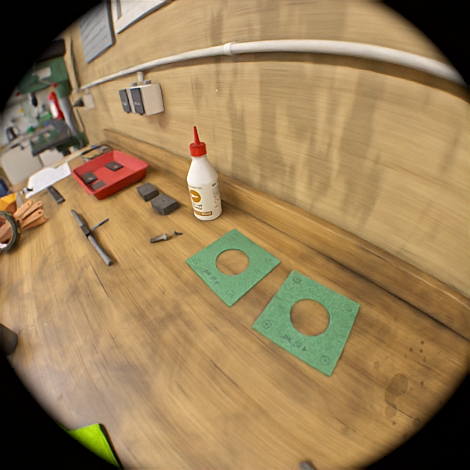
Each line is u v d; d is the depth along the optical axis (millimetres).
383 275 285
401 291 273
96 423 162
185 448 157
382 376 202
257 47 233
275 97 286
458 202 182
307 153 305
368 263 295
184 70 374
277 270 336
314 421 176
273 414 186
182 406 193
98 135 1181
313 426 172
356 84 202
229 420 183
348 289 302
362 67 185
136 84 499
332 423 172
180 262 353
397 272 264
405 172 218
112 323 266
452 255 214
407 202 234
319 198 335
